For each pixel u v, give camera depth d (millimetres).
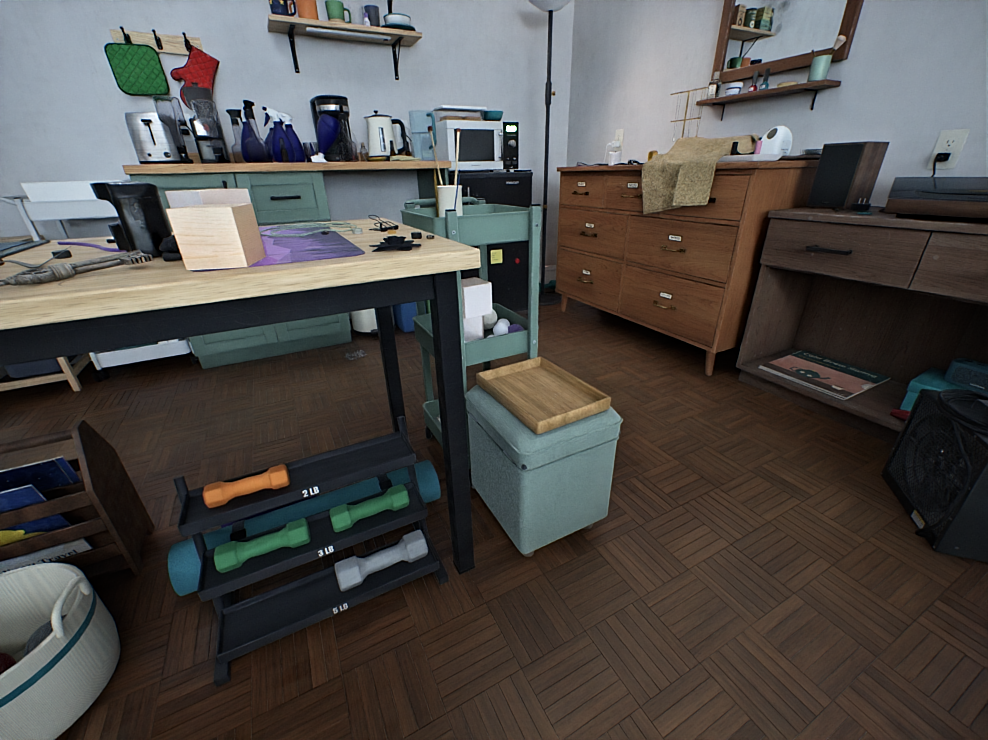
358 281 589
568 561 1002
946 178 1379
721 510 1139
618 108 2504
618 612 884
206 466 1360
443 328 712
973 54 1272
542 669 787
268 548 820
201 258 543
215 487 783
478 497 1204
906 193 1472
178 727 716
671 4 2075
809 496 1179
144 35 1831
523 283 2623
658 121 2283
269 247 706
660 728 700
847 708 720
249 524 978
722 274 1659
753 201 1518
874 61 1470
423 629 860
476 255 657
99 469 925
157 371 2036
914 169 1441
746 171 1493
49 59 1744
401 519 901
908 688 745
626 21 2324
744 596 911
